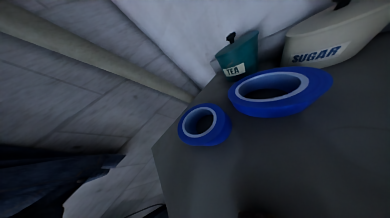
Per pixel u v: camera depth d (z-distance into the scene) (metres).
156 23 0.261
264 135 0.108
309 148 0.081
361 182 0.058
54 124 0.246
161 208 0.598
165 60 0.405
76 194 0.323
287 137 0.095
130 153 0.418
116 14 0.266
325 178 0.066
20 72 0.196
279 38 0.163
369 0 0.075
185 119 0.170
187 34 0.252
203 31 0.225
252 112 0.118
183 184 0.122
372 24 0.079
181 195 0.114
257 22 0.166
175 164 0.154
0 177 0.158
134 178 0.471
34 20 0.157
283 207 0.068
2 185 0.153
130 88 0.344
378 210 0.050
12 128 0.207
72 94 0.253
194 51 0.304
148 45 0.344
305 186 0.069
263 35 0.181
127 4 0.242
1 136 0.201
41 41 0.171
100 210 0.398
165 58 0.403
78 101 0.264
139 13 0.253
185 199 0.108
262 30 0.174
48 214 0.201
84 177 0.220
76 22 0.225
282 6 0.136
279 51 0.183
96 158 0.264
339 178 0.063
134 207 0.528
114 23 0.269
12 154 0.210
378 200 0.052
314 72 0.090
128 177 0.446
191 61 0.366
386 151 0.061
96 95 0.286
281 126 0.105
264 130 0.112
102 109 0.306
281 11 0.141
